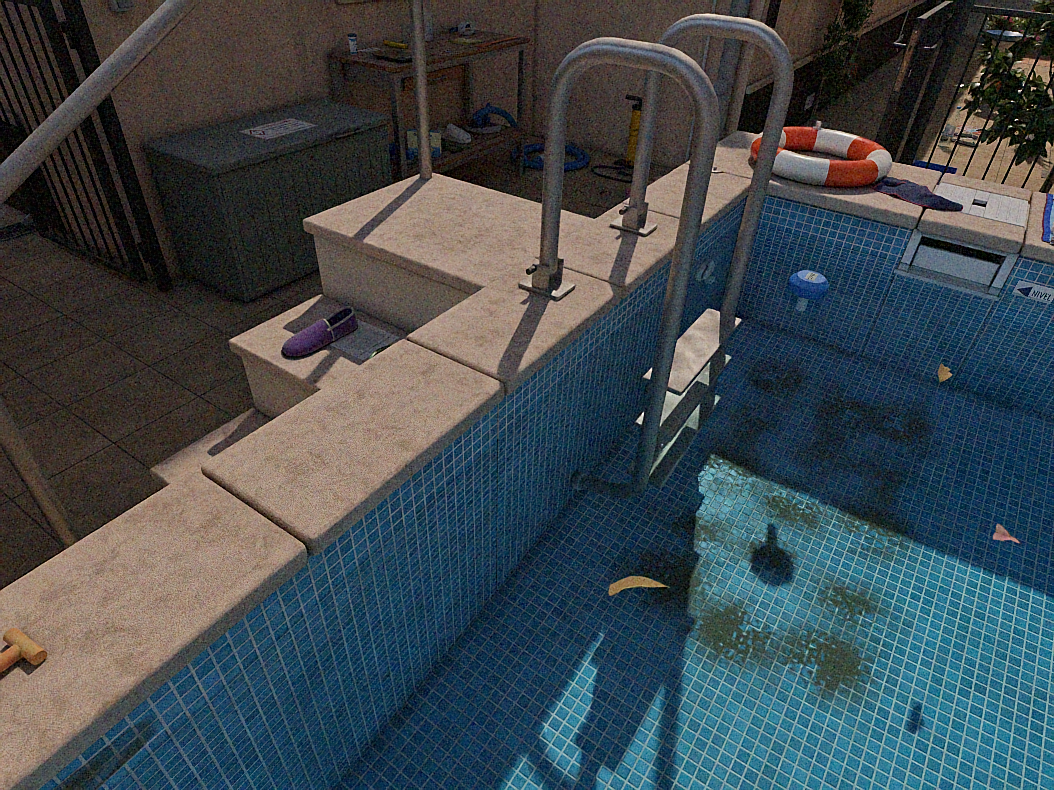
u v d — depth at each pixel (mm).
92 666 681
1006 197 1924
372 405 1042
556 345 1216
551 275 1382
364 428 997
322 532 839
